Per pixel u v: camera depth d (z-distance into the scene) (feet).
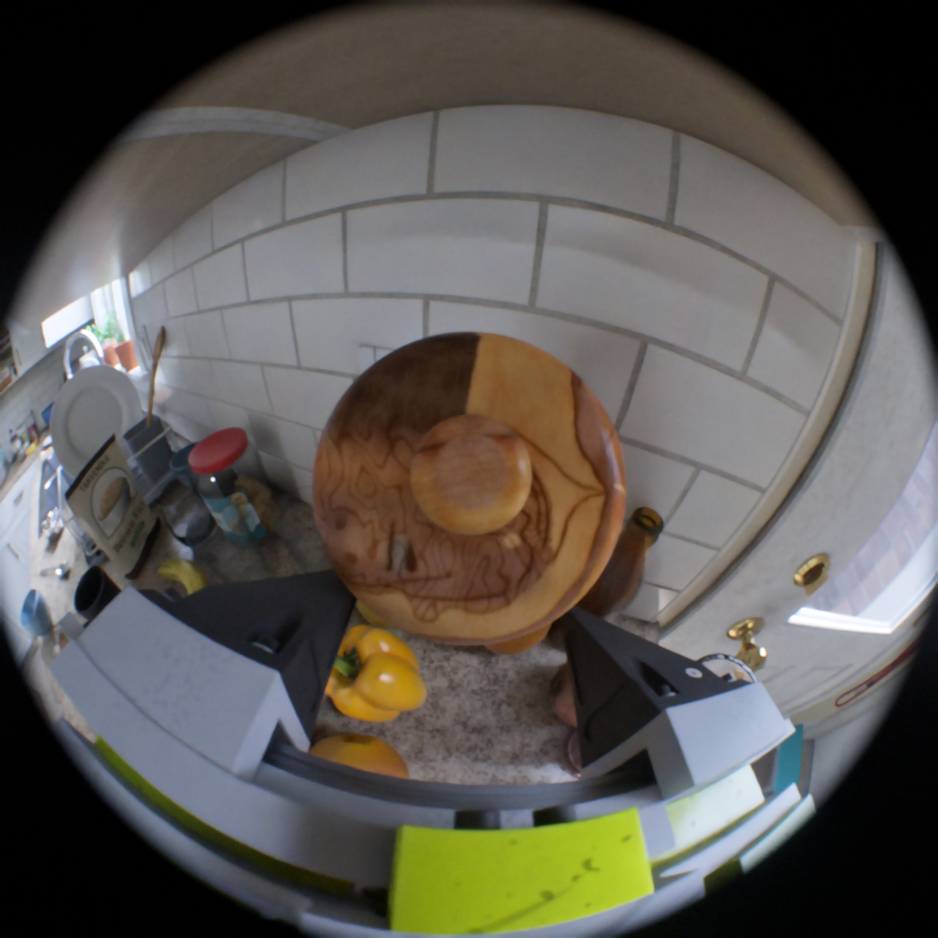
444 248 0.564
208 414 1.424
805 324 0.319
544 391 0.247
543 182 0.408
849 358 0.284
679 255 0.397
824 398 0.381
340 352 0.835
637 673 0.206
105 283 0.791
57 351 2.001
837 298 0.228
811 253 0.218
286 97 0.175
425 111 0.342
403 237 0.571
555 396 0.247
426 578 0.234
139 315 1.202
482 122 0.344
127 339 1.642
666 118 0.193
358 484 0.241
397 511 0.239
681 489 0.690
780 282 0.310
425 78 0.209
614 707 0.194
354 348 0.810
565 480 0.241
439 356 0.251
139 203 0.266
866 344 0.217
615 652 0.234
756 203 0.235
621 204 0.383
